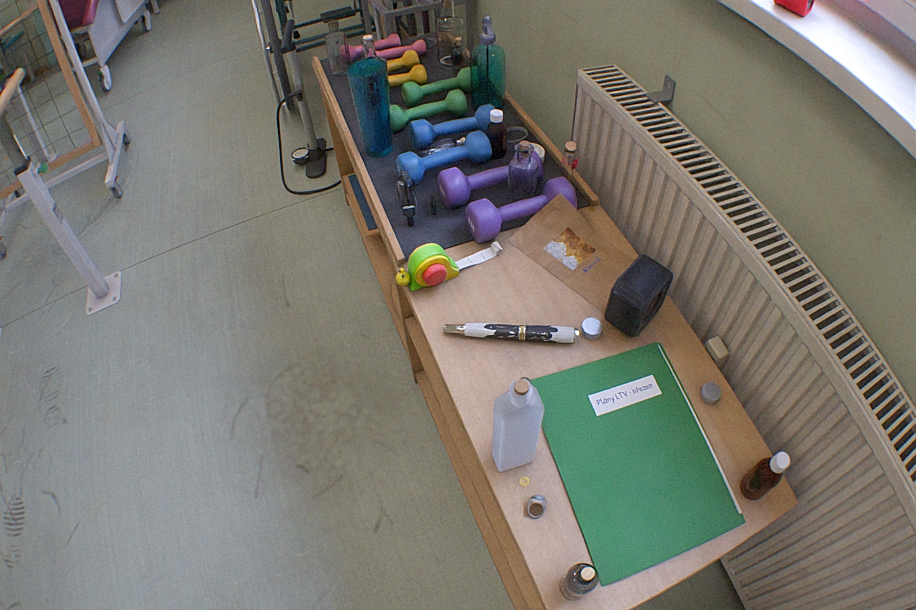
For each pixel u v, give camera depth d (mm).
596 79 949
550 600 632
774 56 632
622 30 962
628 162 930
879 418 547
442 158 1061
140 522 1231
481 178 1013
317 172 1968
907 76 494
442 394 1119
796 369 665
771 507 675
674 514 683
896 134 445
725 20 692
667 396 788
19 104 1598
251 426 1401
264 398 1450
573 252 961
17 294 1738
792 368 670
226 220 1872
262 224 1845
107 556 1166
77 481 1290
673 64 864
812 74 578
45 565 1125
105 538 1196
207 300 1659
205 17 3185
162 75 2683
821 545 669
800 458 696
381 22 1660
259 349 1544
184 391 1467
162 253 1798
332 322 1589
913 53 514
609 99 911
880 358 579
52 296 1715
